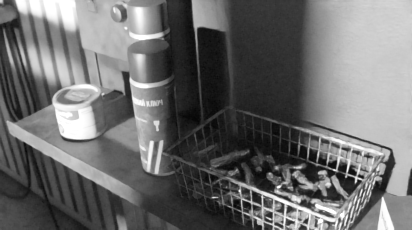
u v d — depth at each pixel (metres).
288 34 0.725
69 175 2.215
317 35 0.694
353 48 0.666
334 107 0.725
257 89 0.807
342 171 0.762
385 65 0.645
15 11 1.926
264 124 0.828
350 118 0.714
